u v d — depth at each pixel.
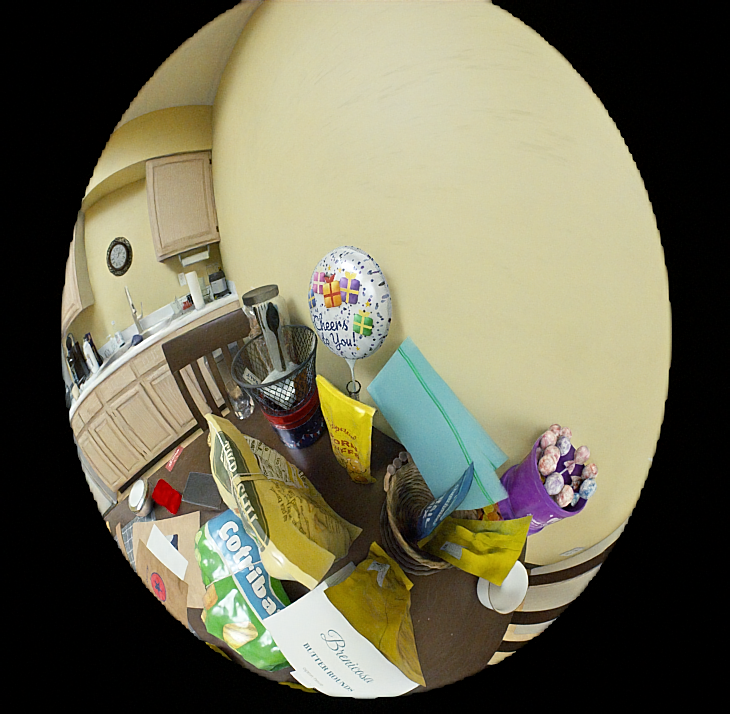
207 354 0.480
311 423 0.359
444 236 0.189
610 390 0.072
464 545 0.129
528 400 0.179
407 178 0.184
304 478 0.295
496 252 0.155
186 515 0.153
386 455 0.357
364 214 0.247
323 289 0.264
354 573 0.092
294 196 0.327
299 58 0.137
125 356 0.394
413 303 0.258
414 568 0.160
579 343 0.108
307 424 0.349
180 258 0.855
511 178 0.109
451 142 0.130
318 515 0.162
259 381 0.338
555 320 0.127
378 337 0.258
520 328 0.164
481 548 0.103
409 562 0.172
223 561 0.099
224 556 0.105
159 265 0.765
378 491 0.290
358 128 0.182
